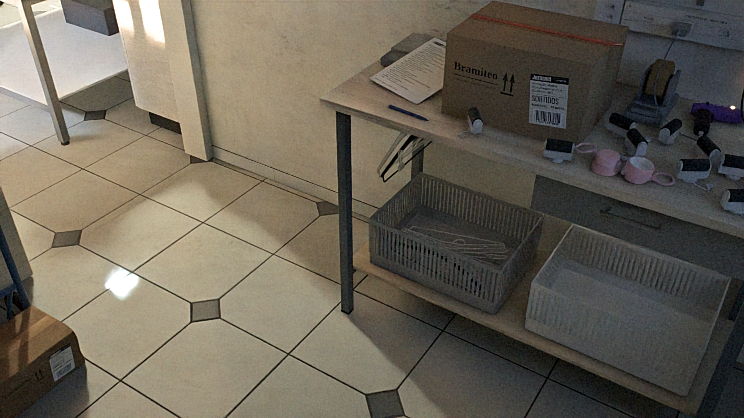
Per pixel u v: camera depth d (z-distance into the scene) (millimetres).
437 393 2321
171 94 3560
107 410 2267
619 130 1889
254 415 2249
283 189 3304
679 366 2136
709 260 1699
